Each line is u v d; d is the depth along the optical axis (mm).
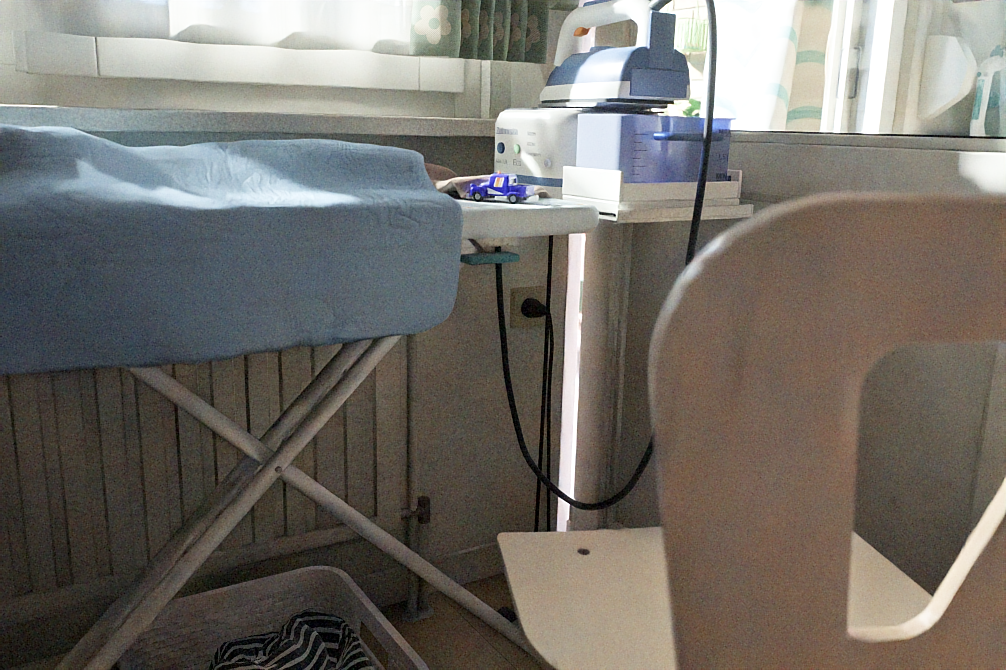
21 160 839
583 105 1239
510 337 1703
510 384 1505
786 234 425
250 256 858
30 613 1259
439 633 1584
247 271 860
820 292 443
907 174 1144
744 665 559
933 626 573
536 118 1256
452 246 985
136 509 1315
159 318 823
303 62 1397
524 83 1548
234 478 1123
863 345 461
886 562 878
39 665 1355
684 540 504
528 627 754
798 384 466
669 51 1181
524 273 1688
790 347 455
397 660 1205
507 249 1657
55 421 1229
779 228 423
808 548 521
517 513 1804
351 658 1269
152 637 1276
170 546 1101
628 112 1261
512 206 1061
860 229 430
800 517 509
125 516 1301
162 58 1288
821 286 441
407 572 1678
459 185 1119
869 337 460
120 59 1260
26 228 771
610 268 1690
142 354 824
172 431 1318
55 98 1243
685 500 491
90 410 1251
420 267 966
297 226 884
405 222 947
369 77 1459
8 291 774
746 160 1373
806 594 538
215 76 1332
